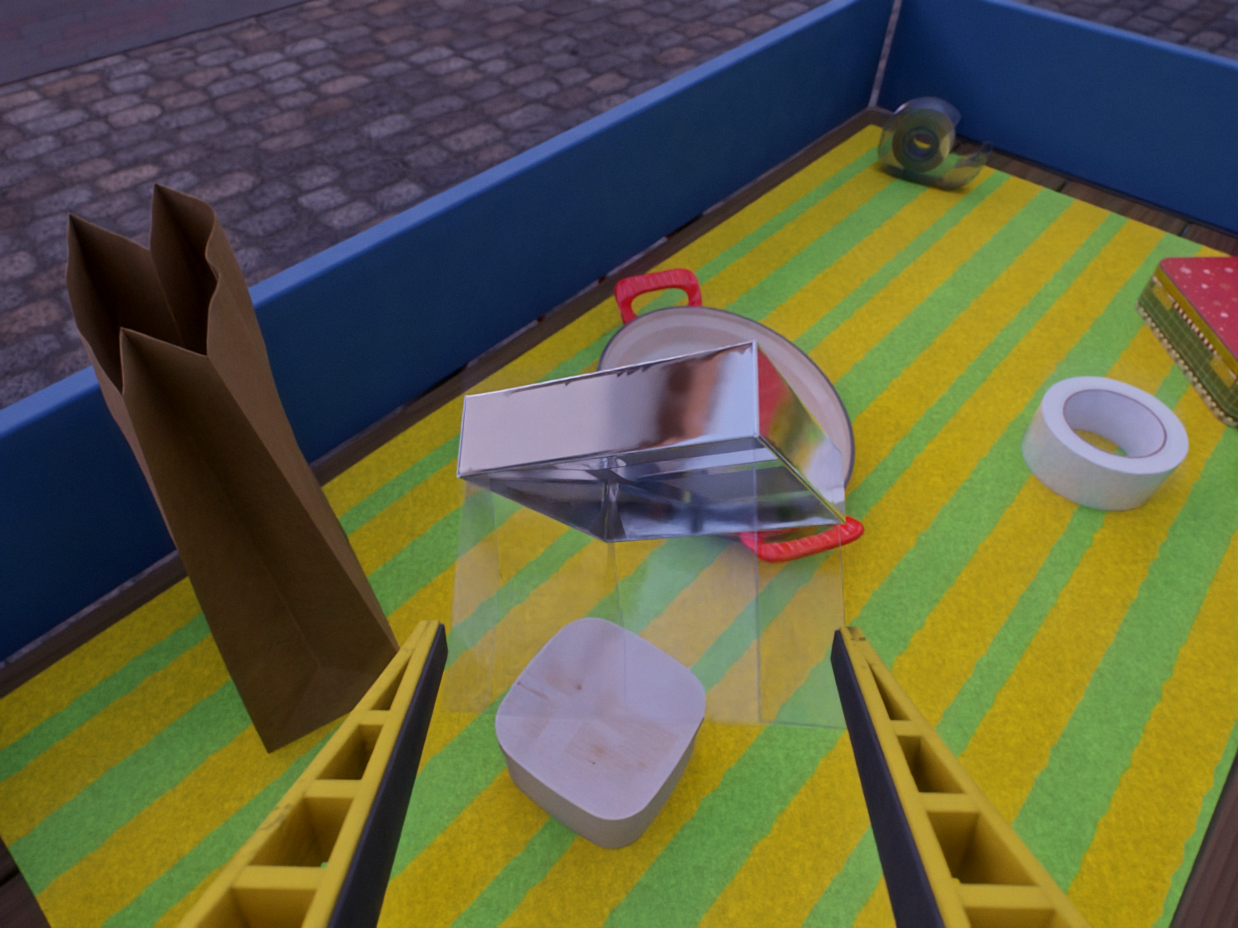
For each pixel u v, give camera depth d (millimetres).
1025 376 784
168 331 434
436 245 682
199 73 2673
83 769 525
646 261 913
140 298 424
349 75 2683
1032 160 1065
